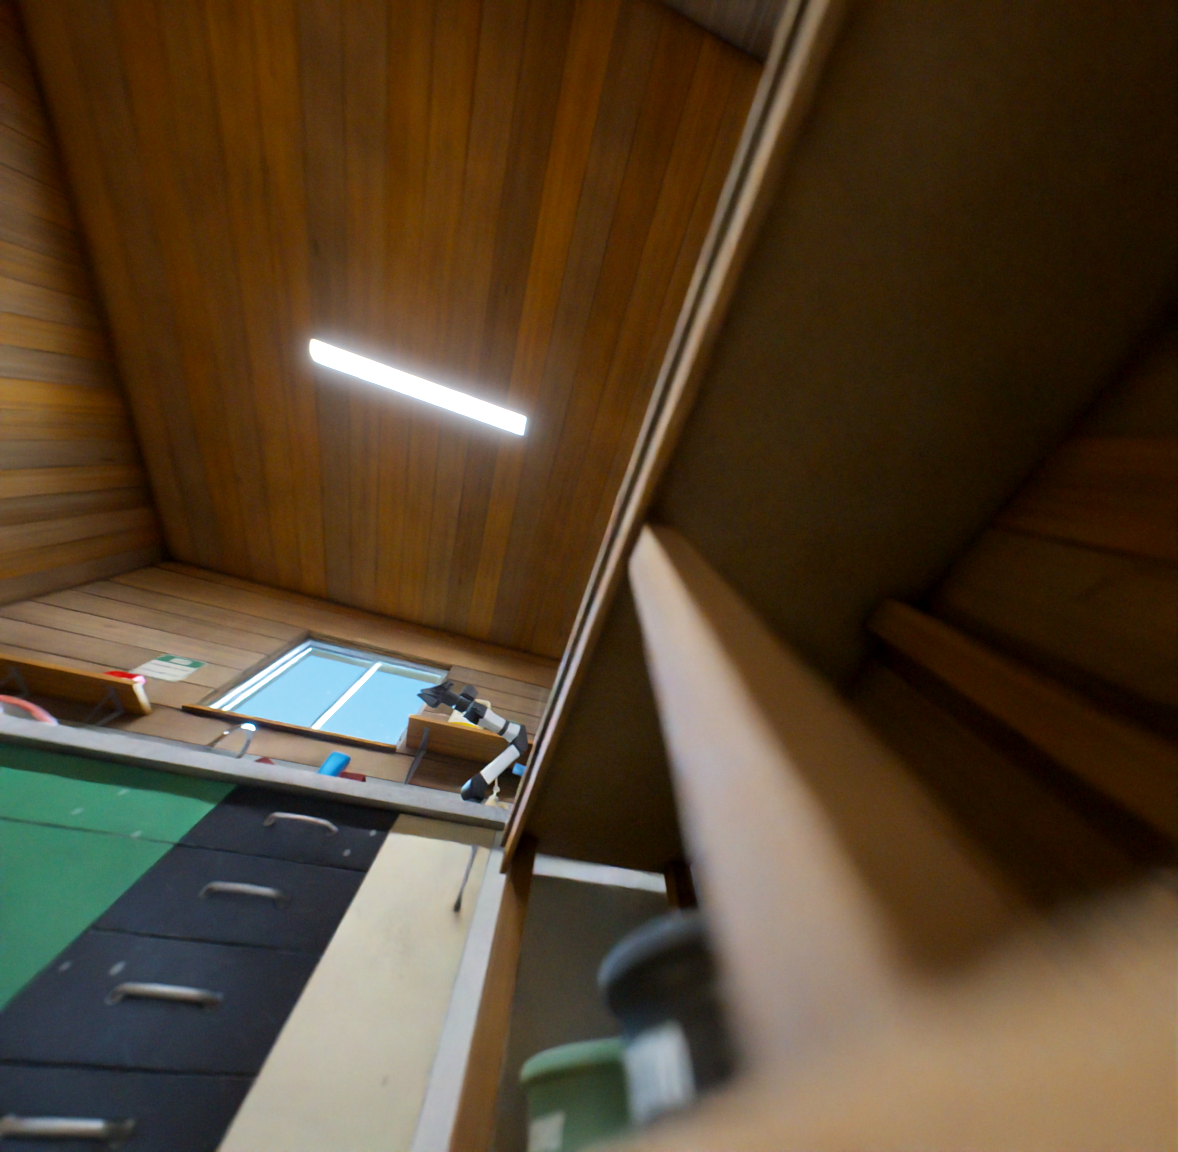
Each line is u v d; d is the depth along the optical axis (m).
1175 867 0.297
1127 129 0.324
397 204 1.489
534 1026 0.682
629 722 0.691
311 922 0.708
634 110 1.368
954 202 0.347
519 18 1.264
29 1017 0.529
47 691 1.342
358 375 1.745
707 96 1.352
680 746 0.172
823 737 0.130
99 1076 0.507
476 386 1.808
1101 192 0.344
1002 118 0.321
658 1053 0.214
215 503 2.083
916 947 0.071
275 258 1.568
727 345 0.401
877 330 0.395
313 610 2.273
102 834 0.723
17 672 1.294
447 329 1.693
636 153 1.422
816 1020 0.076
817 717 0.141
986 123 0.322
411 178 1.452
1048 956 0.079
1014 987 0.070
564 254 1.567
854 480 0.473
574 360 1.755
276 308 1.652
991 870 0.402
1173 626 0.332
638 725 0.695
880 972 0.067
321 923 0.712
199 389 1.806
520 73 1.324
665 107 1.365
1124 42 0.301
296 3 1.248
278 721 1.531
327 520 2.136
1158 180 0.340
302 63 1.310
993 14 0.294
